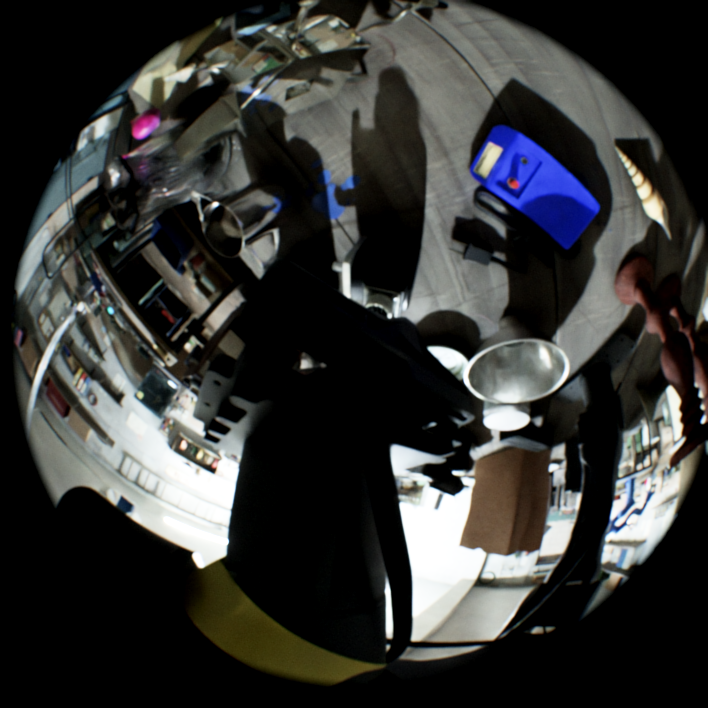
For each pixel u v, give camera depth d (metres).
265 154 0.190
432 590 1.985
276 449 0.060
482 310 0.274
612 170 0.074
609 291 0.169
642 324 0.159
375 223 0.234
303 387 0.056
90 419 1.081
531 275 0.212
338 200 0.223
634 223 0.094
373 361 0.075
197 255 1.123
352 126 0.153
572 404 0.343
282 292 0.057
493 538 0.398
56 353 0.708
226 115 0.085
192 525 1.698
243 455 0.064
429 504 3.998
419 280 0.274
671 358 0.060
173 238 0.968
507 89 0.076
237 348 1.299
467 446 0.572
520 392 0.258
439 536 3.307
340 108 0.138
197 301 2.066
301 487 0.052
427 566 2.848
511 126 0.108
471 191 0.174
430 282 0.270
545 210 0.135
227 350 1.241
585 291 0.189
